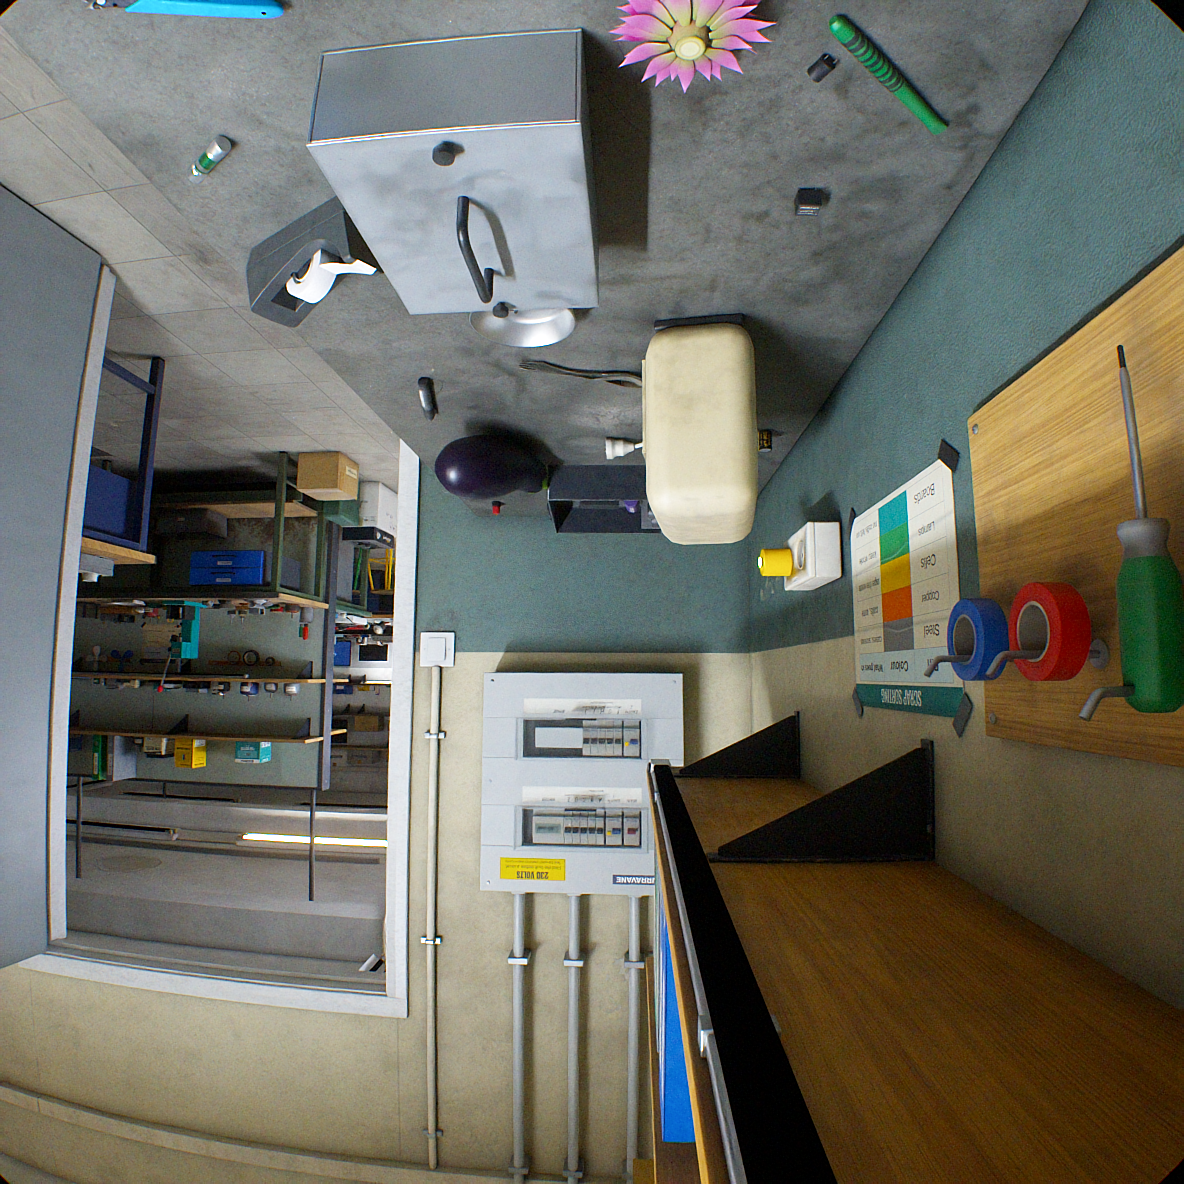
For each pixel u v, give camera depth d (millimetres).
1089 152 386
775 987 384
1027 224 468
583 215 485
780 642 1355
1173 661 288
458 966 1664
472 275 504
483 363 900
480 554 1775
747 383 745
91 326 1986
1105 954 383
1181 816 330
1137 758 353
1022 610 405
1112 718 376
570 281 572
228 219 590
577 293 590
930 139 489
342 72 412
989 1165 217
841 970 404
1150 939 345
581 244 520
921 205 568
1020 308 488
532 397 1012
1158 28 290
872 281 694
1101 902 393
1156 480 339
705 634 1714
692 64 399
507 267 551
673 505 746
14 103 1309
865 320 775
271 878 5021
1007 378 513
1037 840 470
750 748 1210
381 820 6338
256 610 3850
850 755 916
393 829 1699
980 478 539
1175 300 314
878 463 809
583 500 1332
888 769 666
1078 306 417
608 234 628
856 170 530
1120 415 366
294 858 5576
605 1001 1631
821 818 665
